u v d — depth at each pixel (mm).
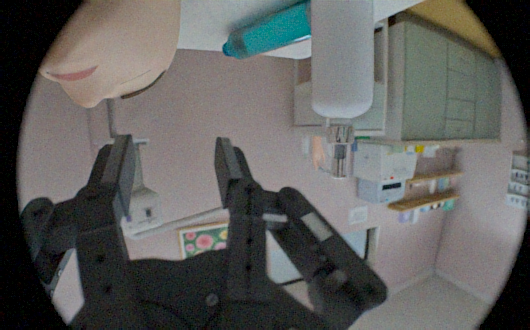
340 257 81
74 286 811
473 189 2307
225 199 108
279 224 103
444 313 2064
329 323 68
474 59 1610
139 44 145
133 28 128
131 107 1239
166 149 1356
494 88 1822
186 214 1475
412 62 1328
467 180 2366
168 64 221
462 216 2442
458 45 1521
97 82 147
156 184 1371
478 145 2216
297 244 104
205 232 1529
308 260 90
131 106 1238
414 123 1426
